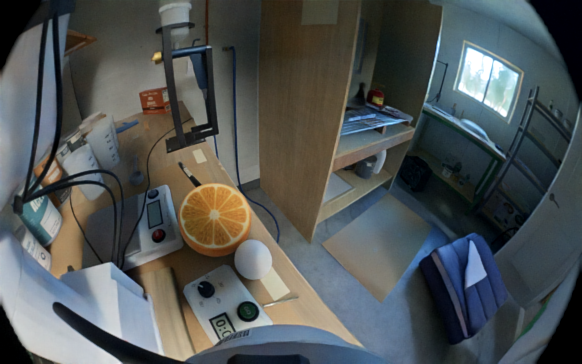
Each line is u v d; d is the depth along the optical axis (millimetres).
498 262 890
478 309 564
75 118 493
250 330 69
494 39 694
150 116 703
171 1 514
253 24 850
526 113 737
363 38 1110
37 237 142
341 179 1562
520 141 806
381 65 1338
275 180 1412
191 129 529
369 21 1048
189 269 229
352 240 1327
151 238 230
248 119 1266
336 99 689
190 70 395
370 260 1195
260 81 1107
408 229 1409
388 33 1113
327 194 1410
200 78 421
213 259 247
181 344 141
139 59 626
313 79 744
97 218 230
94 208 280
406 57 1107
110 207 254
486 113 1281
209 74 410
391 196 1728
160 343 131
